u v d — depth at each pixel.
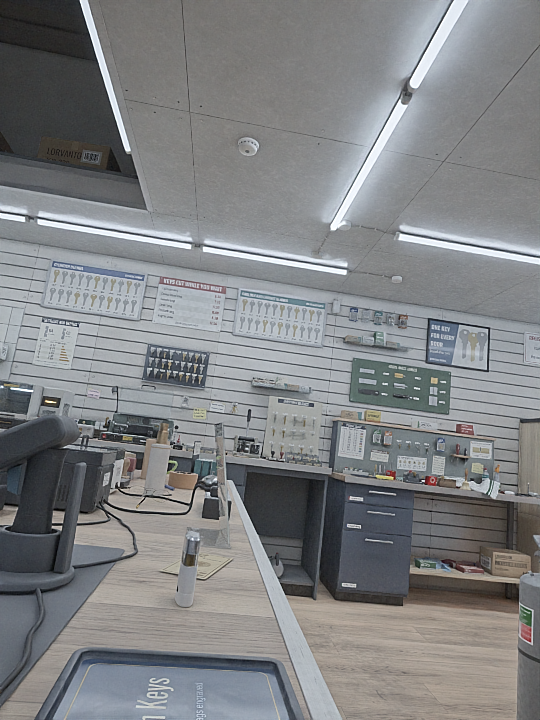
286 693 0.321
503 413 4.184
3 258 3.851
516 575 3.472
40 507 0.506
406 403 4.065
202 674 0.341
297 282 4.054
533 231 2.747
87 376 3.777
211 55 1.771
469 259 3.211
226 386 3.907
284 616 0.496
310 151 2.266
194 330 3.953
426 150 2.157
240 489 3.217
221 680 0.336
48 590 0.475
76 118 4.160
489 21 1.505
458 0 1.412
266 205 2.824
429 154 2.182
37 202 3.151
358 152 2.229
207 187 2.703
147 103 2.073
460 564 3.568
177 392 3.847
